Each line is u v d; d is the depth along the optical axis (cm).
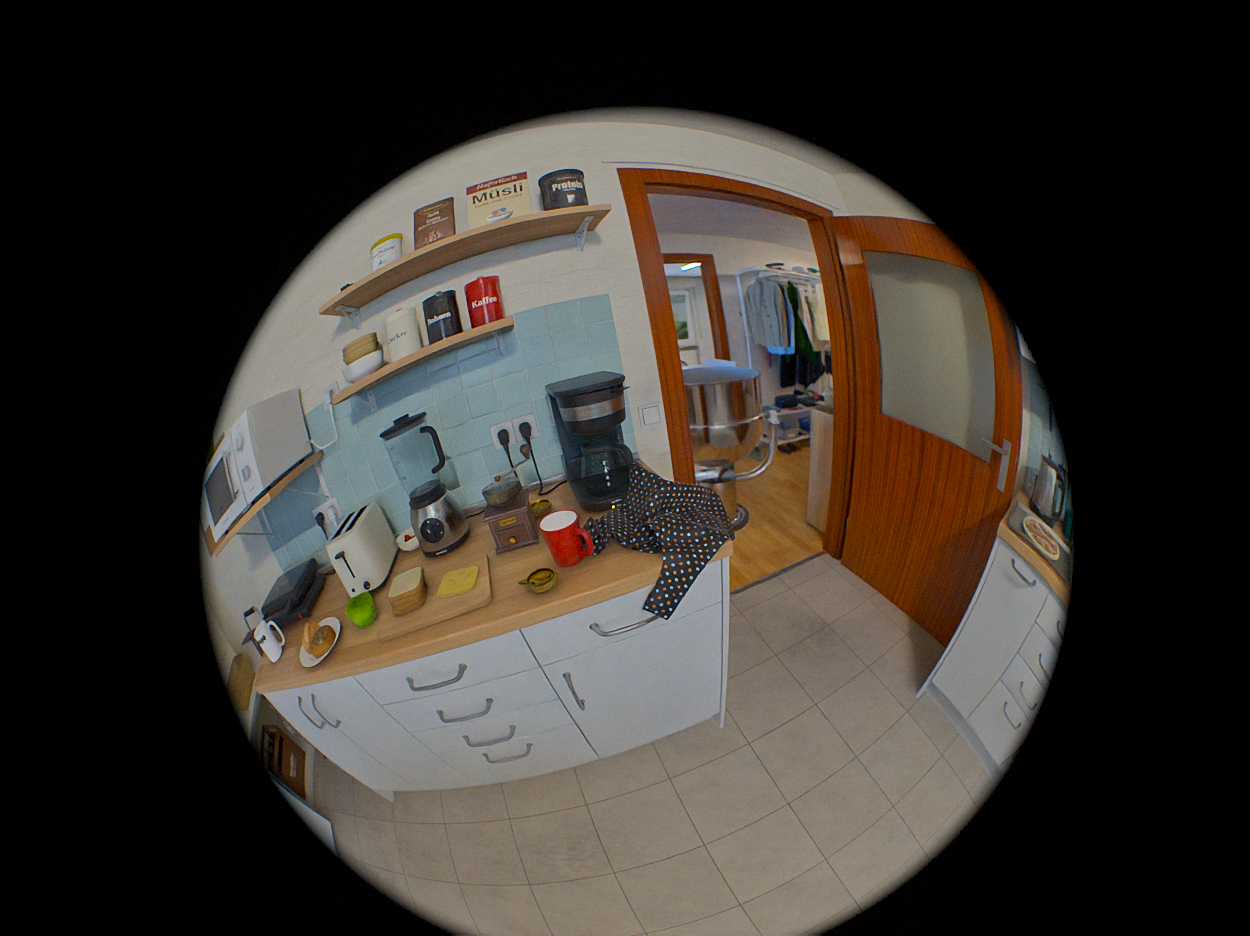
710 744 122.5
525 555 85.0
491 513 83.2
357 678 63.5
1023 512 58.3
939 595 122.5
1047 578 37.7
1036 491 52.8
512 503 85.7
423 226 50.2
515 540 84.6
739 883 67.8
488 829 94.5
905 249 62.3
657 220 179.3
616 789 111.4
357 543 74.5
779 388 330.4
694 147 60.4
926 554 127.0
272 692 52.6
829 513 192.0
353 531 73.7
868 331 111.5
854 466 157.9
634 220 79.4
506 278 80.4
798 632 160.2
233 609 75.8
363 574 77.6
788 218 152.3
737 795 101.0
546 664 79.9
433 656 68.2
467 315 82.6
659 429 122.9
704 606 86.9
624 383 110.9
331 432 80.5
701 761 116.9
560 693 86.2
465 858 79.6
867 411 135.6
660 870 78.9
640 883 74.5
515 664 76.7
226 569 68.0
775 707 130.0
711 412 183.6
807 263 260.8
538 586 69.7
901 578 146.9
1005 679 55.7
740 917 53.1
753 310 259.9
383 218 45.1
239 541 70.7
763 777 104.8
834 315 126.3
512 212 60.5
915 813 62.5
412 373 84.9
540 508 101.7
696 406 183.8
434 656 68.3
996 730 53.4
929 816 56.5
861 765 94.4
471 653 71.2
